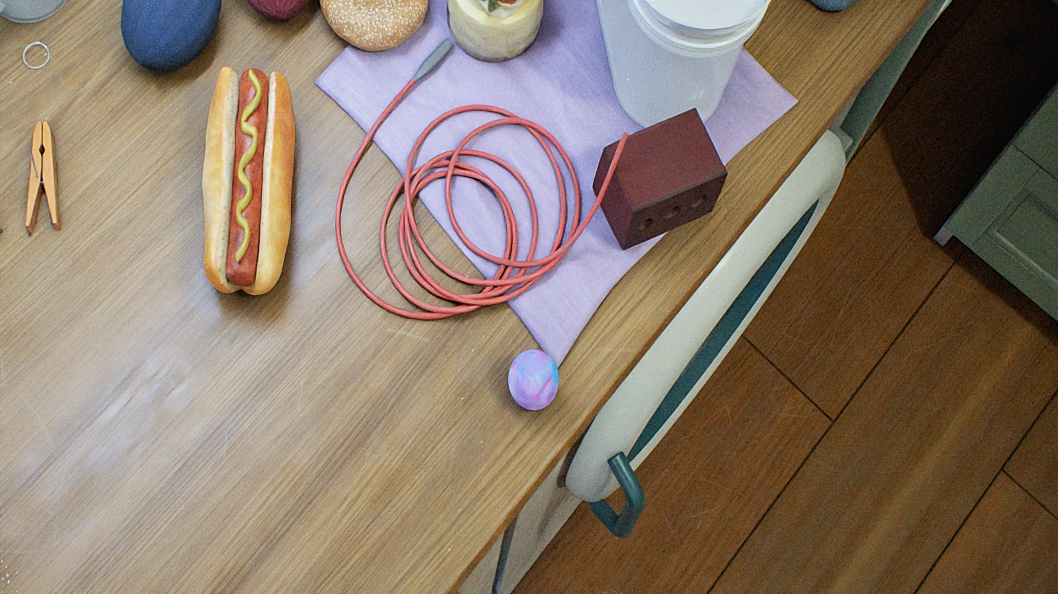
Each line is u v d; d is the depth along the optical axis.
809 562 1.706
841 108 0.938
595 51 0.930
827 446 1.765
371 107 0.910
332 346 0.845
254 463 0.815
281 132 0.859
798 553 1.710
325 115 0.911
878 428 1.775
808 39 0.936
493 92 0.918
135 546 0.795
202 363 0.840
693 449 1.761
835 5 0.935
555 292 0.858
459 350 0.845
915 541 1.718
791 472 1.751
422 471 0.814
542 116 0.911
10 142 0.900
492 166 0.895
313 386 0.835
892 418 1.781
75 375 0.837
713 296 1.138
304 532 0.799
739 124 0.908
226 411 0.828
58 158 0.896
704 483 1.744
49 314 0.852
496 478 0.812
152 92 0.917
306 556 0.793
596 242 0.872
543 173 0.893
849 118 1.460
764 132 0.907
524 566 1.605
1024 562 1.710
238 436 0.822
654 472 1.749
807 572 1.701
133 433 0.822
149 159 0.896
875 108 1.417
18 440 0.820
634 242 0.865
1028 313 1.840
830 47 0.933
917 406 1.787
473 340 0.847
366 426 0.825
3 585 0.786
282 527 0.800
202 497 0.807
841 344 1.821
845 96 0.919
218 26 0.938
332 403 0.830
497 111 0.908
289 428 0.824
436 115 0.909
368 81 0.920
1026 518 1.731
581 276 0.862
